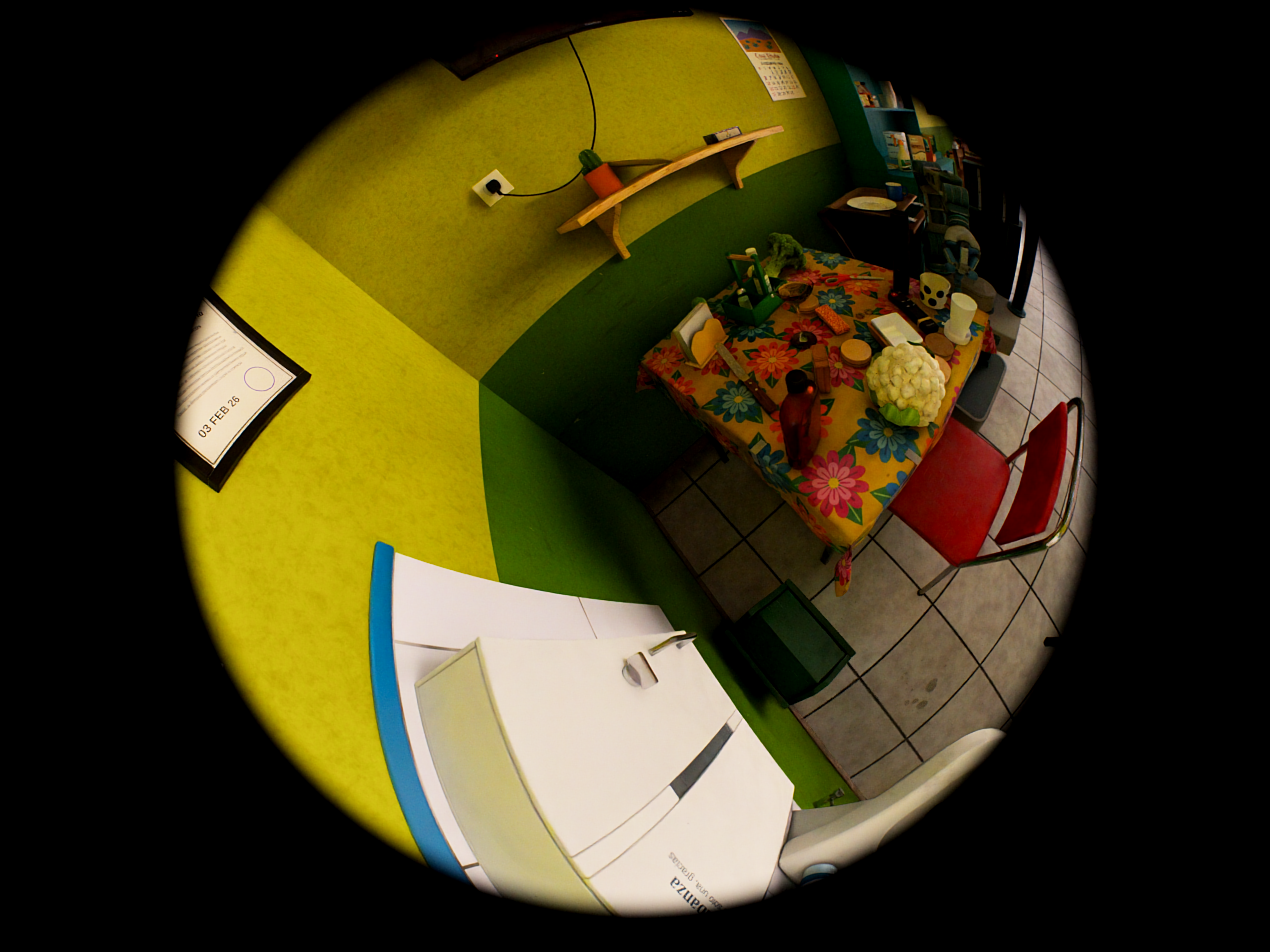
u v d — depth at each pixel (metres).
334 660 0.099
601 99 0.370
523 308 0.740
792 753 0.435
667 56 0.264
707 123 0.500
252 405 0.116
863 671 0.666
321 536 0.156
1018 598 0.344
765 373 0.633
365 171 0.244
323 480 0.188
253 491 0.099
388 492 0.271
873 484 0.402
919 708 0.439
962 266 0.263
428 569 0.247
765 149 0.608
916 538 0.774
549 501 0.647
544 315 0.783
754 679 0.719
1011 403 0.595
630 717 0.154
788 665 0.557
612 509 0.995
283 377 0.170
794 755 0.430
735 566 1.160
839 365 0.533
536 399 0.946
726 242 0.855
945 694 0.397
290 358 0.181
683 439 1.423
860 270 0.600
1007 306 0.320
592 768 0.097
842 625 0.807
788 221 0.869
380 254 0.429
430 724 0.112
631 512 1.170
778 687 0.560
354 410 0.284
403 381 0.442
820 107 0.440
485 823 0.057
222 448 0.070
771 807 0.115
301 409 0.191
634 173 0.586
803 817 0.178
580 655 0.177
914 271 0.913
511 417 0.836
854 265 0.620
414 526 0.277
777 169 0.682
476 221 0.515
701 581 1.174
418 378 0.501
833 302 0.610
